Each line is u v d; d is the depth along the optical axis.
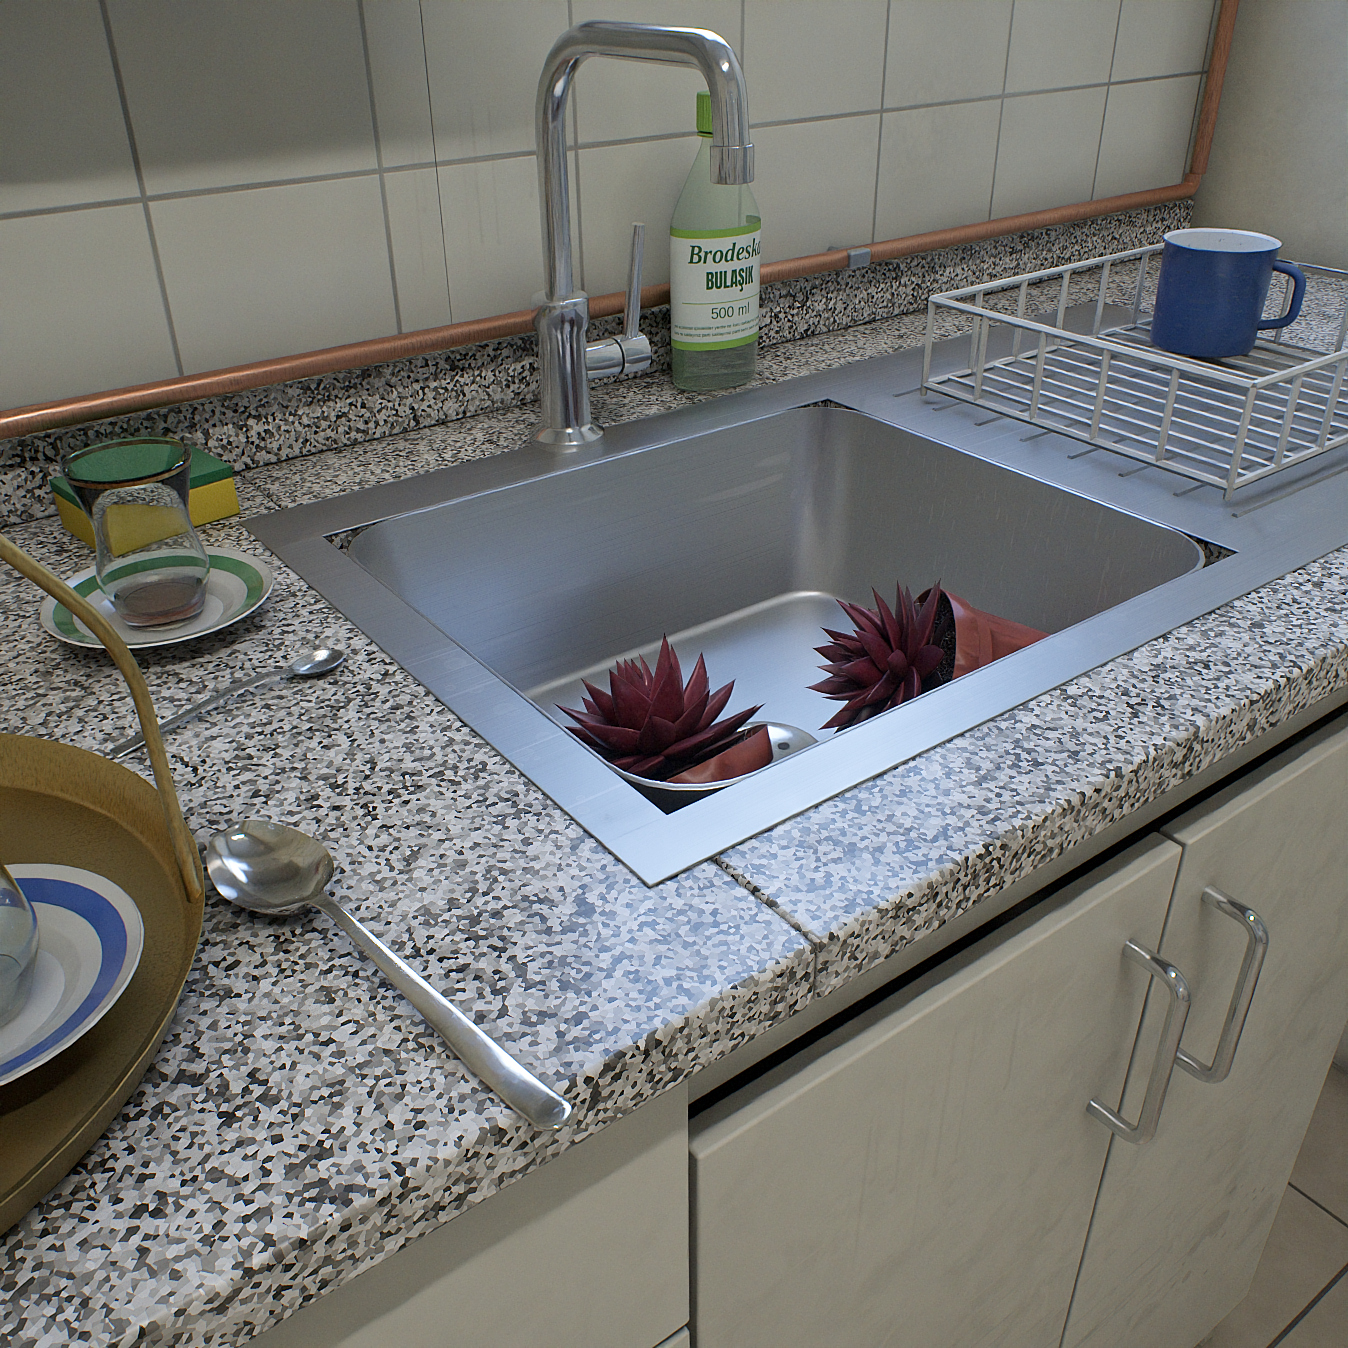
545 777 0.529
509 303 0.912
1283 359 1.014
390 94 0.801
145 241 0.750
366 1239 0.362
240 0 0.729
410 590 0.783
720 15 0.920
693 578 0.920
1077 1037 0.671
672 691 0.596
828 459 0.939
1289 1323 1.245
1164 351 1.035
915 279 1.132
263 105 0.759
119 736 0.561
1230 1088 0.872
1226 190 1.326
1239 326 0.964
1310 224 1.269
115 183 0.728
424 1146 0.372
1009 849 0.499
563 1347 0.488
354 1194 0.358
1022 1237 0.744
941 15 1.045
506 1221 0.433
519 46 0.839
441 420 0.902
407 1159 0.368
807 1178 0.552
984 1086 0.625
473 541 0.799
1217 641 0.625
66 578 0.697
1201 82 1.284
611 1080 0.402
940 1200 0.649
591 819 0.504
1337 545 0.715
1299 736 0.932
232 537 0.741
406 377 0.872
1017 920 0.606
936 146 1.101
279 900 0.462
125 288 0.754
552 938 0.447
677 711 0.607
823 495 0.951
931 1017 0.561
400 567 0.773
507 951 0.442
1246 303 0.955
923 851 0.487
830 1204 0.576
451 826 0.503
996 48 1.096
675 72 0.917
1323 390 0.947
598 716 0.637
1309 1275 1.288
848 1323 0.642
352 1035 0.409
